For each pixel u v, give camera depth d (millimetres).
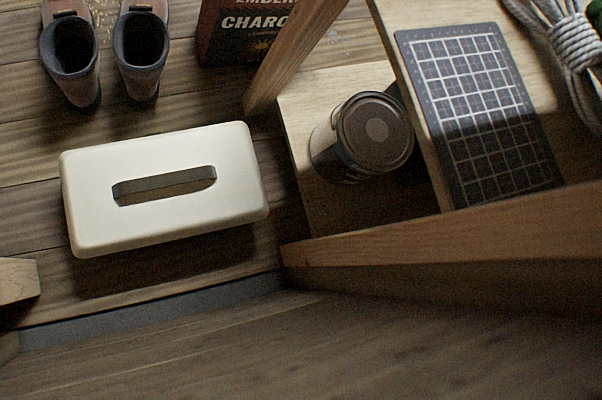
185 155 757
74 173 712
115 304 805
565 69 499
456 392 221
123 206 711
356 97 749
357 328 417
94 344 689
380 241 507
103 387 409
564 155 493
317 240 695
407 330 362
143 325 814
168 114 942
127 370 463
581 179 487
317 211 832
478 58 510
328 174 817
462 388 224
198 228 736
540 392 197
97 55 752
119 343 653
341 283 642
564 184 477
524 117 496
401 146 734
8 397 434
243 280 875
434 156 457
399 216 859
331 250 648
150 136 784
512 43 534
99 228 693
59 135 885
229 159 768
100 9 993
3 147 856
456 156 460
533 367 223
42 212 832
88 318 799
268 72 783
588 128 507
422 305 432
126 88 887
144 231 704
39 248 810
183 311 836
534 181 470
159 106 944
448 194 446
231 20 804
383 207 859
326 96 914
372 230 523
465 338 300
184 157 755
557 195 270
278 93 866
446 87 486
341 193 852
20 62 919
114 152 736
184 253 859
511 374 223
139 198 720
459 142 466
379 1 510
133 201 716
